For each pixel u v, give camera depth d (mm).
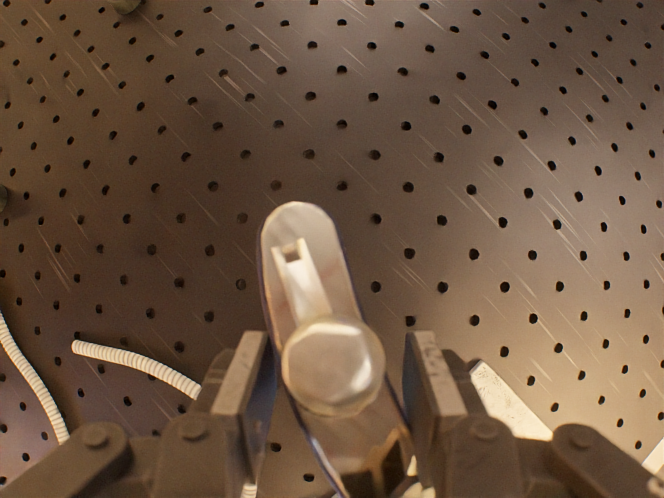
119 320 424
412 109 443
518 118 442
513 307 422
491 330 420
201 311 425
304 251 102
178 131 444
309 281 98
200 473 56
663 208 431
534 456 64
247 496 389
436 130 441
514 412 400
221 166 439
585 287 423
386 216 432
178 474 55
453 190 434
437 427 74
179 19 459
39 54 460
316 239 109
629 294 422
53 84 454
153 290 427
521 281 425
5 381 417
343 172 437
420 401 86
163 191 437
